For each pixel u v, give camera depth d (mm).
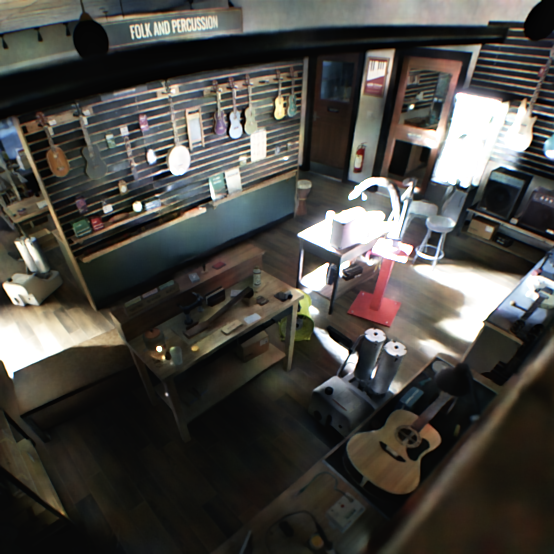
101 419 3167
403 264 4383
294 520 1551
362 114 5240
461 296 3892
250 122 3821
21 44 6023
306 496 1617
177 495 2647
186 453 2873
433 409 1719
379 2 4063
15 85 456
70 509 2636
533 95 3374
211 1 5969
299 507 1587
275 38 642
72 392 2812
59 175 2978
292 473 2684
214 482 2691
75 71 490
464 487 286
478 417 954
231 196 4328
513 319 2434
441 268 4279
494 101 3533
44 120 2657
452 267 4281
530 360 561
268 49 654
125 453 2919
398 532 392
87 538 2484
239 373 3084
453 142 4175
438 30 887
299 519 1552
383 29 777
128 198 3635
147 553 2389
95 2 3732
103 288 4122
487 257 4396
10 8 2879
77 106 2746
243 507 2546
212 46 585
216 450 2868
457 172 4620
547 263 2891
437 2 3606
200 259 4779
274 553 1469
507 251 4360
